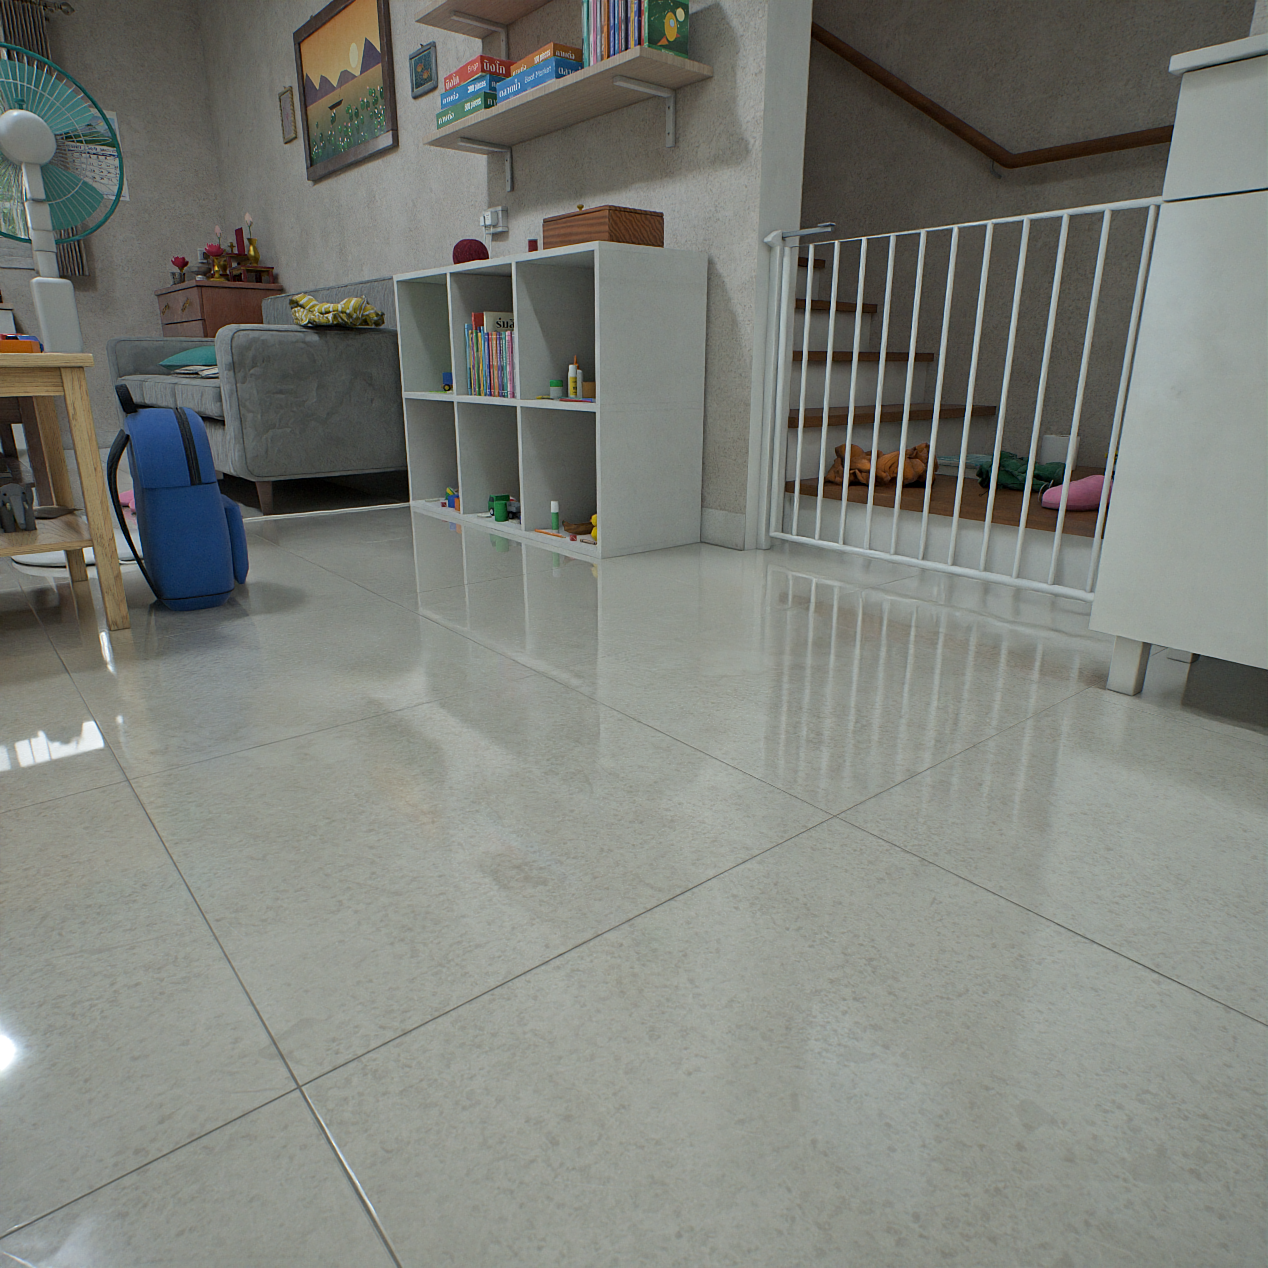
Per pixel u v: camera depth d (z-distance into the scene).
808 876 0.854
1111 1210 0.518
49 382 1.477
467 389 2.673
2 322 4.124
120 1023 0.661
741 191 2.114
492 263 2.360
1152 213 1.498
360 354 2.880
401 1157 0.551
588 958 0.735
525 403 2.365
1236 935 0.768
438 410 3.019
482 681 1.372
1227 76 1.051
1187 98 1.086
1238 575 1.141
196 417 1.730
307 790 1.021
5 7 4.180
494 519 2.682
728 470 2.326
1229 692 1.336
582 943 0.754
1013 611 1.770
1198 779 1.056
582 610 1.766
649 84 2.159
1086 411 2.719
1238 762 1.101
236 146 4.761
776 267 2.130
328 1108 0.587
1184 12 2.333
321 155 3.897
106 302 4.872
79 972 0.716
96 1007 0.678
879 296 3.205
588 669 1.427
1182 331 1.138
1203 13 2.301
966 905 0.809
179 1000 0.685
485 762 1.094
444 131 2.659
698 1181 0.535
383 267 3.668
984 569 1.870
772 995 0.693
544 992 0.695
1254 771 1.077
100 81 4.626
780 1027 0.659
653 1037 0.649
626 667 1.437
